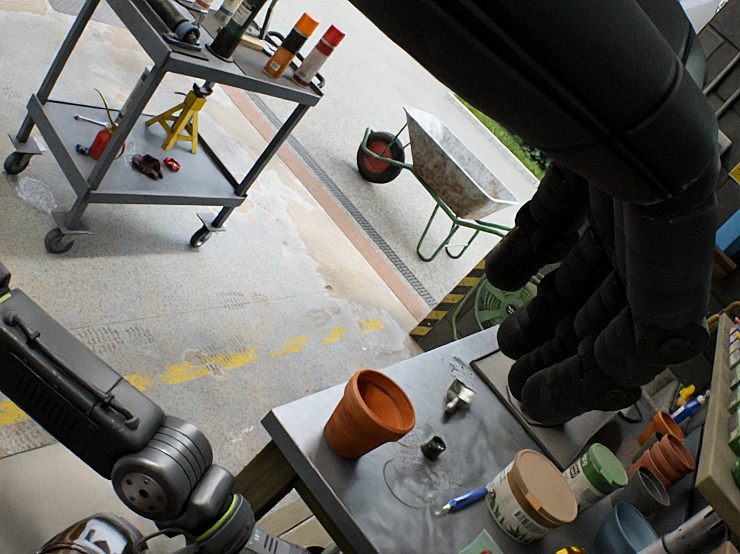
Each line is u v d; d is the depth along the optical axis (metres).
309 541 1.591
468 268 4.655
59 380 0.487
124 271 2.249
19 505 0.532
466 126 8.908
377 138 4.494
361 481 0.918
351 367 2.765
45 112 2.013
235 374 2.255
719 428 0.791
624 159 0.069
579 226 0.152
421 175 4.176
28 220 2.089
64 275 2.032
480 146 8.483
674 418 2.098
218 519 0.521
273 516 1.577
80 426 0.498
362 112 5.863
